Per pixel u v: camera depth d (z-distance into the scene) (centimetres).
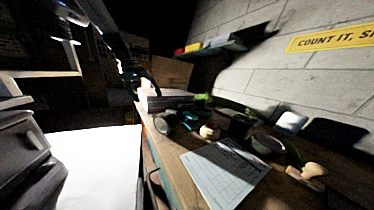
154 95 49.0
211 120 51.8
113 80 411.9
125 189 22.0
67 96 177.6
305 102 43.3
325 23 37.2
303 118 36.5
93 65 176.9
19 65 137.0
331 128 38.5
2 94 23.1
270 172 24.7
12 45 121.1
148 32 197.2
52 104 163.0
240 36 63.0
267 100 54.7
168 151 27.5
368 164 32.0
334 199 19.9
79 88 181.2
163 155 26.0
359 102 33.4
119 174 25.0
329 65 37.4
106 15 20.3
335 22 35.5
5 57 127.9
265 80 54.5
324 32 37.3
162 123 38.6
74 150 30.3
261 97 57.0
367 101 32.3
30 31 129.0
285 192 20.4
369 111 32.2
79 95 185.7
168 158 25.2
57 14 31.2
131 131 43.0
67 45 38.6
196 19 94.7
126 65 26.4
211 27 81.1
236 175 22.3
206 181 20.2
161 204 54.1
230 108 74.5
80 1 17.6
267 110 55.2
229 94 73.9
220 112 63.4
